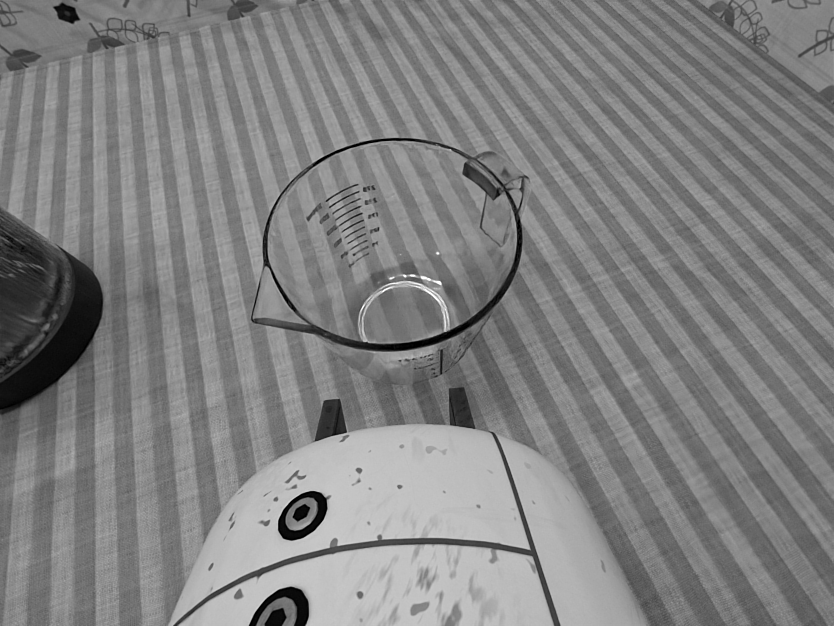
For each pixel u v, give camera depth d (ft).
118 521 0.600
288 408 0.668
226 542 0.198
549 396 0.663
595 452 0.622
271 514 0.197
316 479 0.206
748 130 0.925
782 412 0.640
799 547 0.557
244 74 1.081
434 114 0.984
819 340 0.692
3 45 1.070
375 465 0.207
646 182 0.865
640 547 0.563
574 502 0.218
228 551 0.191
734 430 0.630
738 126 0.932
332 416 0.319
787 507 0.580
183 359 0.714
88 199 0.894
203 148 0.956
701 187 0.853
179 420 0.665
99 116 1.022
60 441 0.656
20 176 0.934
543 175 0.883
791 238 0.788
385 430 0.237
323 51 1.117
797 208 0.820
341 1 1.230
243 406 0.672
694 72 1.025
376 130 0.965
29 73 1.114
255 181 0.903
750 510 0.580
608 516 0.582
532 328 0.719
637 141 0.921
